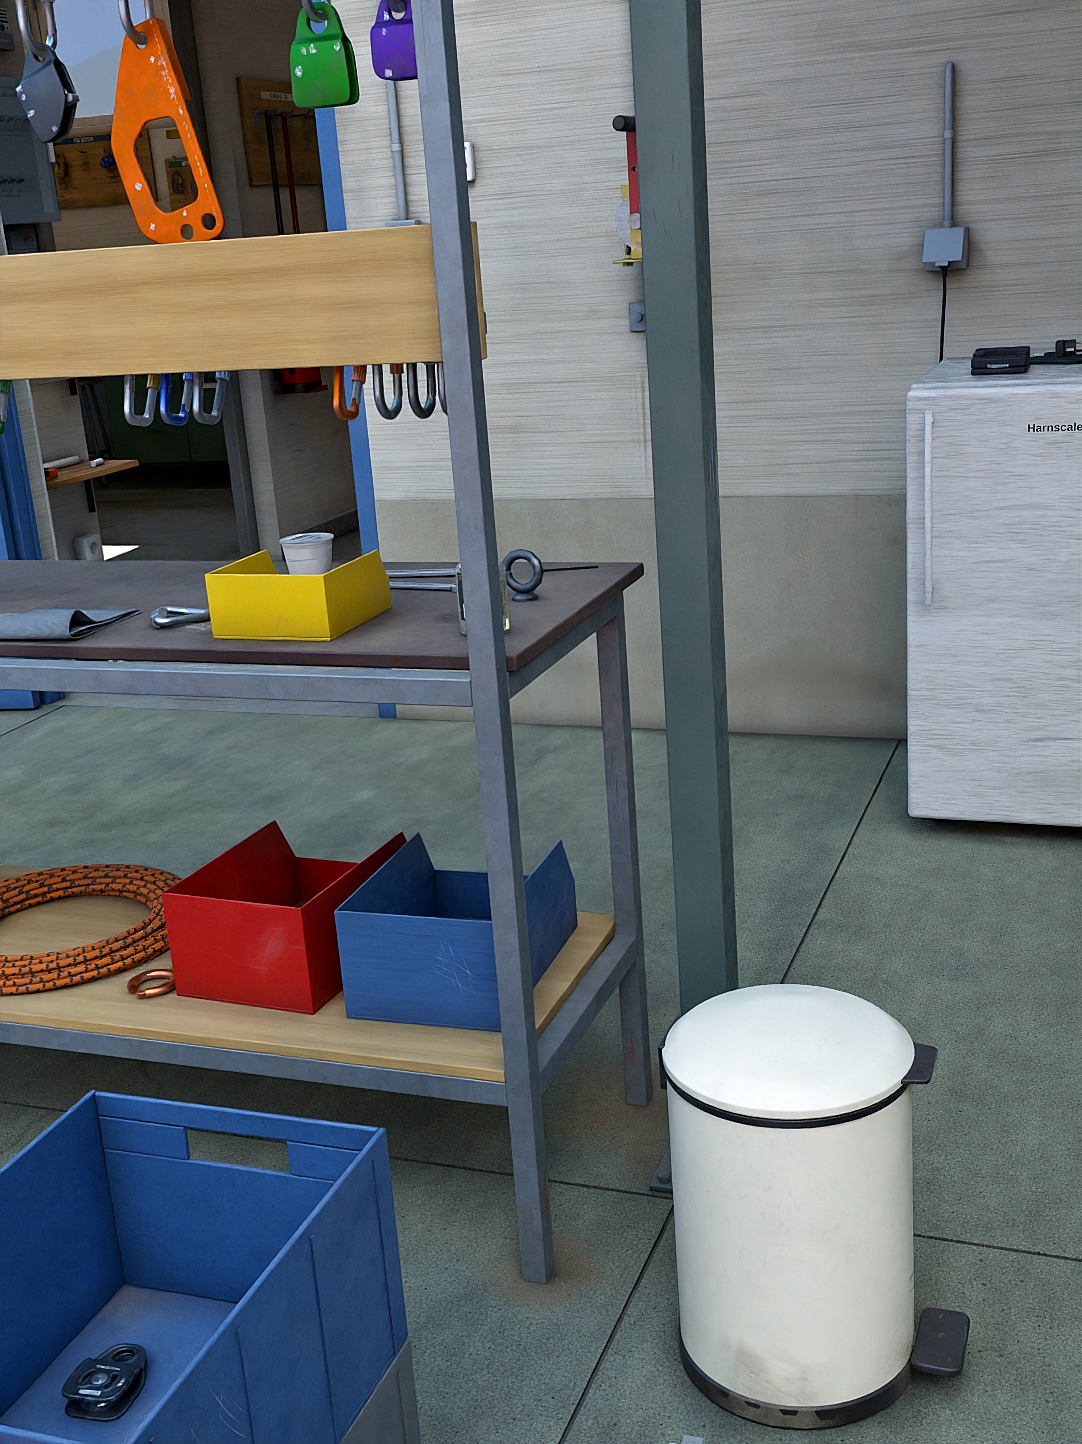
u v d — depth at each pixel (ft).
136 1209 5.014
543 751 12.340
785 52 10.879
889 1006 8.066
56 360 5.804
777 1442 5.301
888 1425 5.339
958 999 8.085
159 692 5.963
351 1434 4.470
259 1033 6.361
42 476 14.727
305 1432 4.220
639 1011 7.188
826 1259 5.163
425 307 5.259
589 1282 6.154
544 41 11.405
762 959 8.667
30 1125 7.577
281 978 6.485
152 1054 6.505
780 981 8.408
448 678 5.535
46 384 16.015
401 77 5.265
